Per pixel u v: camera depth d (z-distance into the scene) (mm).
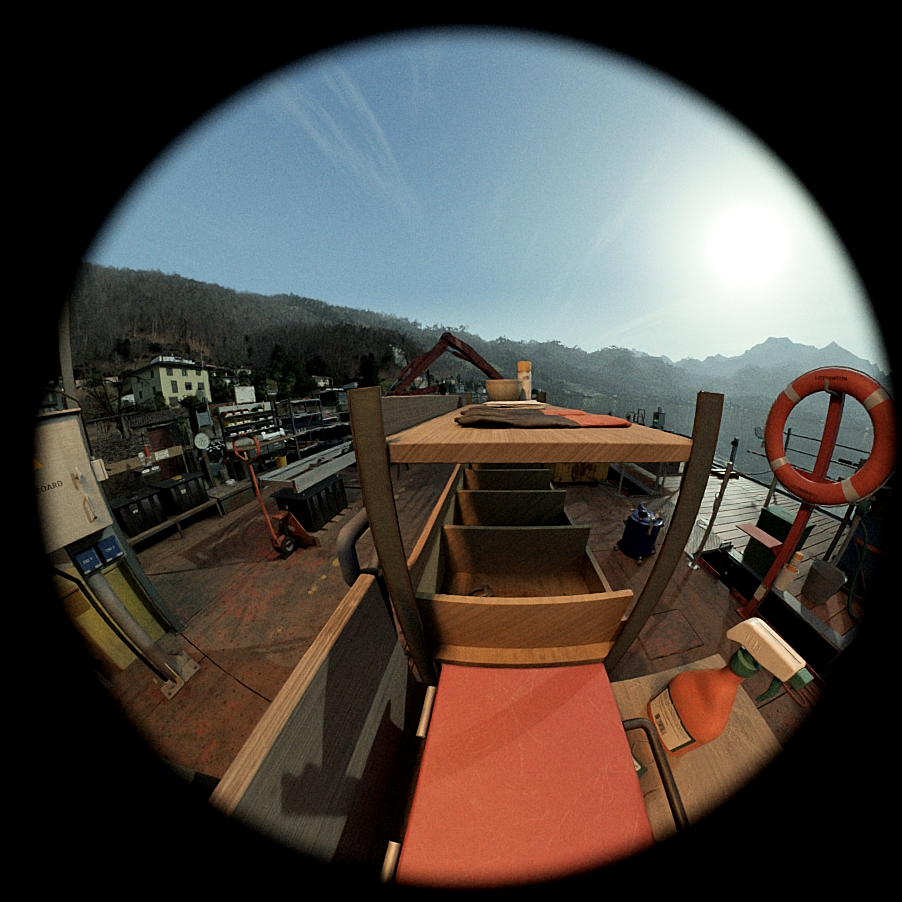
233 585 1262
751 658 98
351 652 159
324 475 2106
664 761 78
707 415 172
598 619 315
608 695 162
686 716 131
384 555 266
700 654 700
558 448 209
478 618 336
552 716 154
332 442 5436
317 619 1160
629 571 1478
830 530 957
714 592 1039
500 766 112
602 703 155
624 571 1490
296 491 1755
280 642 934
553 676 199
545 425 286
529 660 330
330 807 61
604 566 1589
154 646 430
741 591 1084
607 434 244
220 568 1401
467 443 218
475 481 981
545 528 521
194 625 814
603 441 206
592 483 3138
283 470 2062
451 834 56
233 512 2450
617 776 82
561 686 185
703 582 1157
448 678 208
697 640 780
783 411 630
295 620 1115
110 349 35192
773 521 952
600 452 205
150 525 1303
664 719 159
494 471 958
